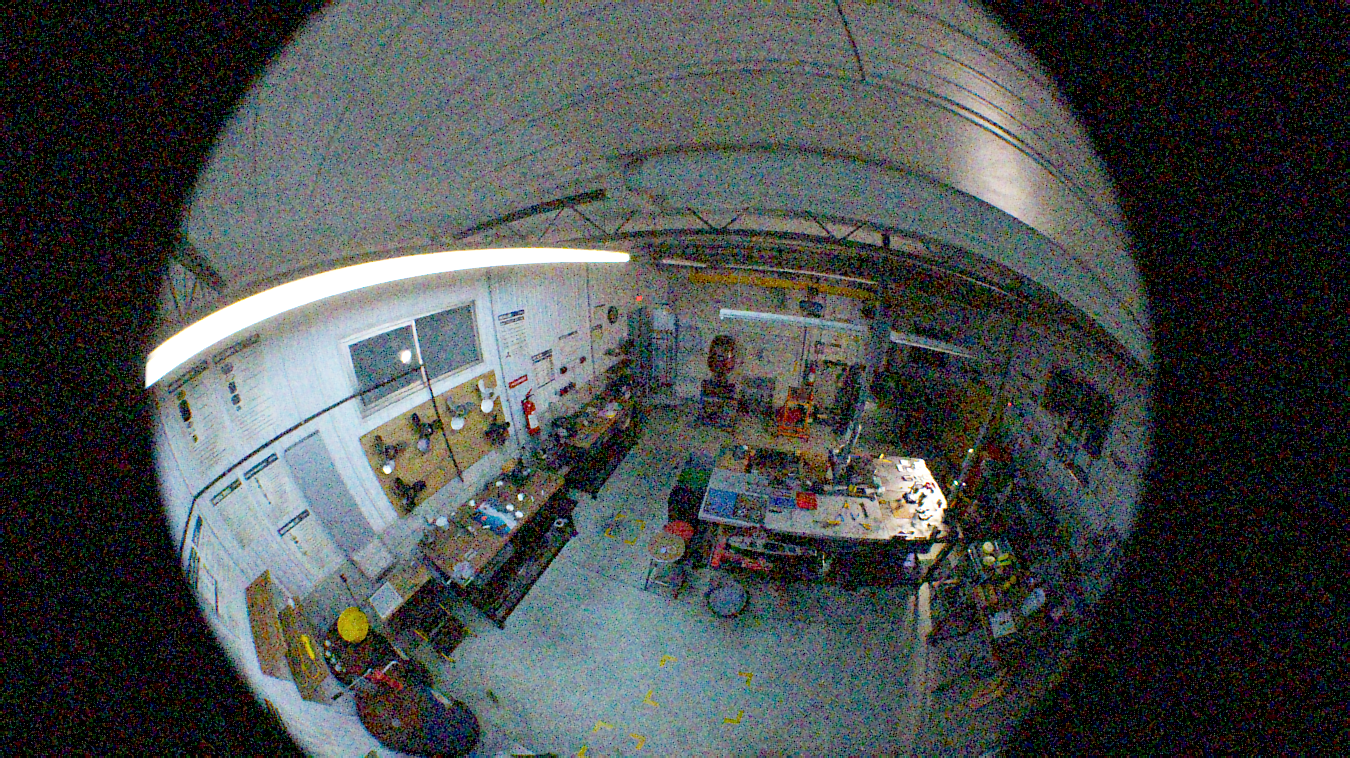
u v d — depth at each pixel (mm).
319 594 705
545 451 3070
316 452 939
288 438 769
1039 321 1490
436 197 916
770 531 2128
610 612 2194
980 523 1397
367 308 1307
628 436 4927
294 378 820
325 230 629
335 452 1129
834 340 5023
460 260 733
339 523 1032
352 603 963
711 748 929
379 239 1192
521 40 217
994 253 142
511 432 2924
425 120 350
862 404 2151
